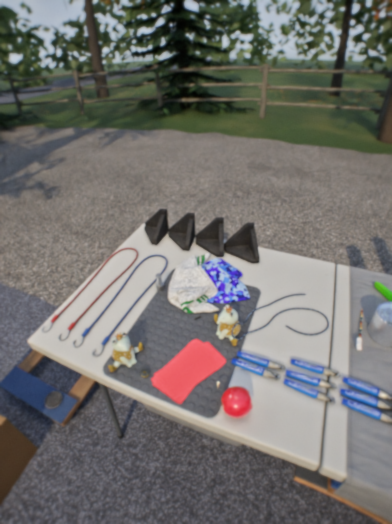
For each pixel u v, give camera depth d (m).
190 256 1.211
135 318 0.952
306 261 1.160
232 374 0.775
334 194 3.286
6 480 1.101
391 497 0.542
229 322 0.832
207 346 0.850
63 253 2.514
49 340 0.880
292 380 0.755
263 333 0.887
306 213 2.941
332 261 2.310
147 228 1.358
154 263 1.181
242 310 0.962
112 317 0.957
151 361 0.816
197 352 0.833
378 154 4.471
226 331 0.855
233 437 0.665
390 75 5.326
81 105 7.866
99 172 4.055
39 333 0.902
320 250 2.434
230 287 1.029
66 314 0.969
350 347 0.825
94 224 2.894
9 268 2.363
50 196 3.494
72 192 3.550
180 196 3.320
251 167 3.992
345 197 3.222
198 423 0.695
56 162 4.554
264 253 1.211
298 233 2.650
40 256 2.489
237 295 1.011
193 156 4.423
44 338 0.886
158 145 4.968
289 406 0.697
